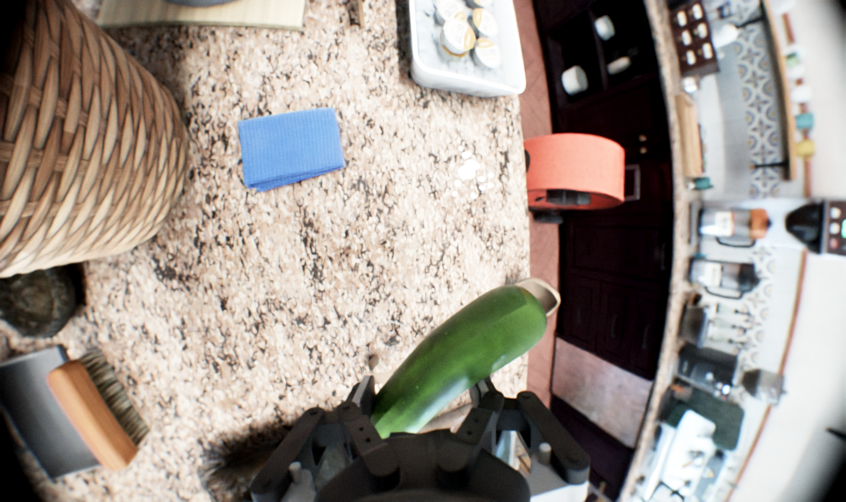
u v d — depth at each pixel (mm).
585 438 1503
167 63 183
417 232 330
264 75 235
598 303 1447
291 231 263
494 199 383
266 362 253
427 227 336
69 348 141
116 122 104
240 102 227
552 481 66
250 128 225
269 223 252
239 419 236
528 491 62
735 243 995
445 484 66
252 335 246
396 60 303
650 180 1071
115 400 158
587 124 1390
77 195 86
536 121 1656
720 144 1016
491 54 302
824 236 447
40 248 73
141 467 171
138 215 154
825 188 548
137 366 182
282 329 261
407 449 86
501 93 329
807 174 613
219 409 225
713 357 955
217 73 211
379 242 309
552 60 1565
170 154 175
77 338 147
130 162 125
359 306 302
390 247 316
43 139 57
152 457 180
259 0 212
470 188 363
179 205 205
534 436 91
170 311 203
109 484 146
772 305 798
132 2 145
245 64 224
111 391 155
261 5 214
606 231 1367
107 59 92
